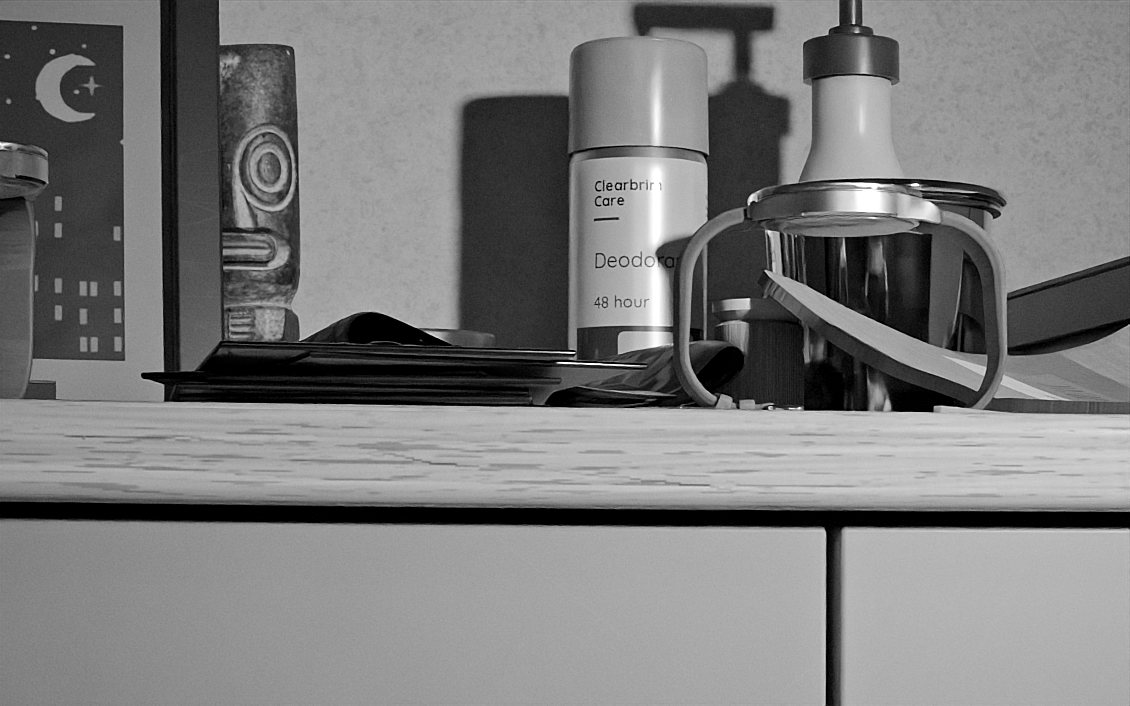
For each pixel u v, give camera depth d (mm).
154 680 642
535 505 649
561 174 1111
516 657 654
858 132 1032
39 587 641
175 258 964
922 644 666
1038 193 1137
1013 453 661
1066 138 1140
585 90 1026
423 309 1100
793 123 1125
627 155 1016
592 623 657
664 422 651
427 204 1104
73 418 633
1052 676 670
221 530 647
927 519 689
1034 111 1139
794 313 827
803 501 654
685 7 1123
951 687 667
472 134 1108
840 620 665
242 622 646
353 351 661
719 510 667
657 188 1015
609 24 1119
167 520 647
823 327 817
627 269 1013
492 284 1105
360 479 640
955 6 1138
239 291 1021
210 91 983
